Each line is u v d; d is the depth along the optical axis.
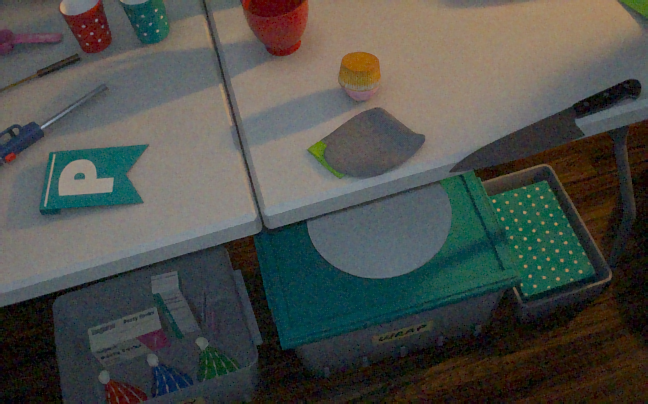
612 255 1.551
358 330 1.436
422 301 1.406
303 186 0.989
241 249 1.838
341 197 0.988
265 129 1.058
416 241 1.370
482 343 1.618
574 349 1.582
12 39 1.222
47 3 1.313
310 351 1.466
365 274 1.340
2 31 1.236
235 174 1.014
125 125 1.095
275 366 1.640
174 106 1.107
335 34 1.165
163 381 1.547
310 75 1.115
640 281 1.660
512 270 1.424
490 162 0.970
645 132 1.922
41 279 0.951
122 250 0.959
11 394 1.657
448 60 1.104
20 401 1.645
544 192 1.741
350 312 1.415
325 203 0.988
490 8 1.167
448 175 1.015
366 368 1.614
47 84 1.174
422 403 1.551
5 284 0.946
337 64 1.123
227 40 1.185
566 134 0.985
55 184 1.021
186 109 1.101
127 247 0.960
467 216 1.517
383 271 1.340
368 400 1.569
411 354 1.622
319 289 1.453
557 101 1.033
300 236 1.532
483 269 1.439
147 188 1.017
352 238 1.389
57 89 1.164
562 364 1.565
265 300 1.744
